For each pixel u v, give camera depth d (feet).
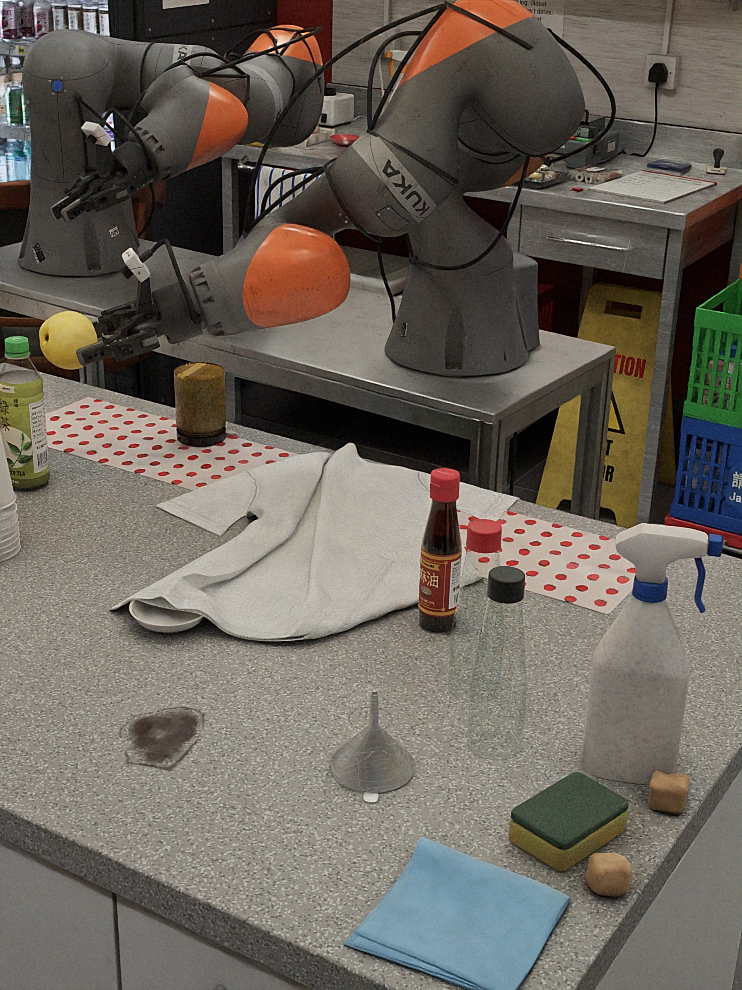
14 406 6.197
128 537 5.982
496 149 6.575
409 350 7.742
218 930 3.972
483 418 7.227
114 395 7.476
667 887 4.301
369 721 4.466
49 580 5.624
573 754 4.639
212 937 3.997
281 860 4.125
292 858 4.135
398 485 6.494
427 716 4.819
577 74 13.359
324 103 14.004
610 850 4.202
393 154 6.028
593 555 5.926
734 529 11.534
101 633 5.264
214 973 4.155
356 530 6.058
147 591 5.372
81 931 4.437
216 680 4.991
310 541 5.973
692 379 11.285
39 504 6.252
